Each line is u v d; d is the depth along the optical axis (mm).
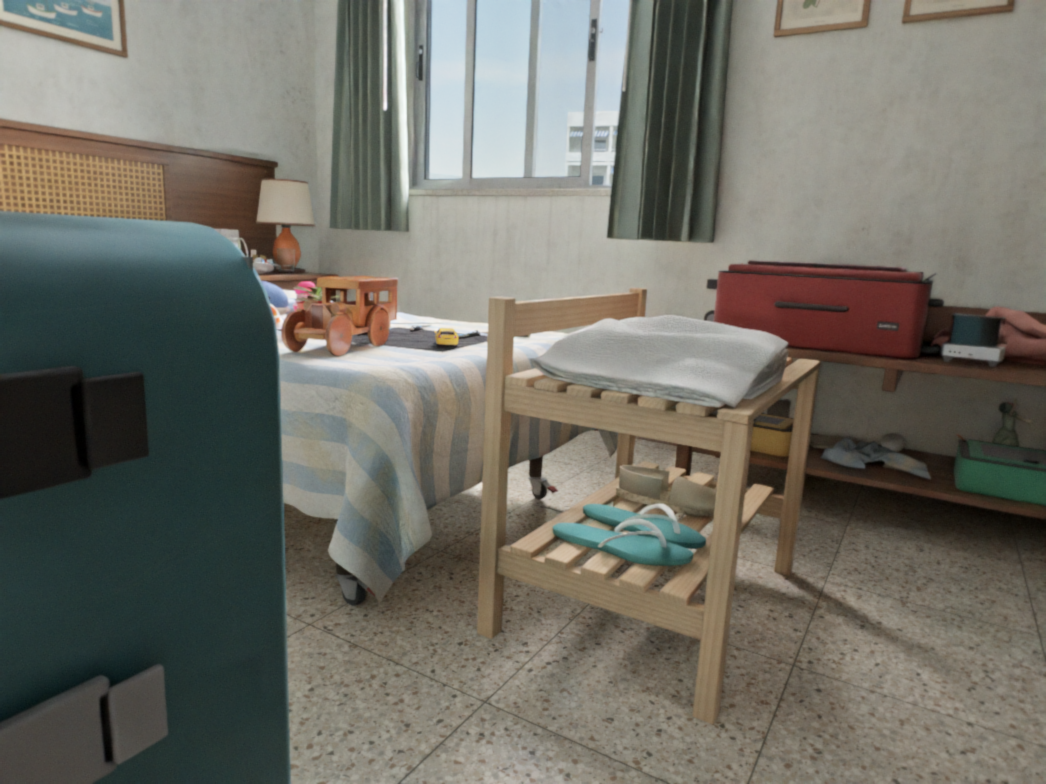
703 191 2346
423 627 1312
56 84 2373
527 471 2256
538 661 1221
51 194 2389
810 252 2297
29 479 238
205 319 303
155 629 300
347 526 1109
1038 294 2002
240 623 339
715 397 1006
